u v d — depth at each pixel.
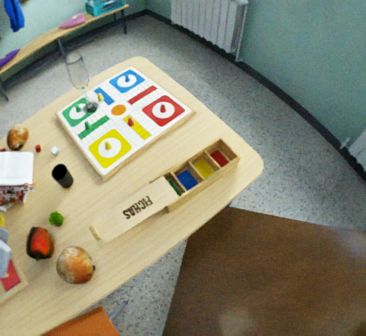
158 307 1.096
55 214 0.564
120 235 0.541
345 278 0.737
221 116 1.696
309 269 0.774
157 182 0.605
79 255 0.512
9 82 1.816
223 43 1.793
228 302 0.731
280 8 1.258
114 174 0.667
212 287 0.760
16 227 0.577
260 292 0.744
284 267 0.785
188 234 0.590
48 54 2.010
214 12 1.620
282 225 0.866
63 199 0.627
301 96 1.623
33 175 0.662
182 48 2.121
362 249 0.791
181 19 1.983
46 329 0.442
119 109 0.769
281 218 0.880
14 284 0.476
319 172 1.485
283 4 1.214
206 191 0.646
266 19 1.422
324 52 1.215
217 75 1.921
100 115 0.757
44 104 1.783
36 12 1.613
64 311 0.476
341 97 1.307
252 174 0.671
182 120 0.747
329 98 1.405
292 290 0.739
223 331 0.678
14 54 1.594
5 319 0.431
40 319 0.454
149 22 2.422
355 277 0.733
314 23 1.129
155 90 0.811
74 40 2.111
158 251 0.567
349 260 0.774
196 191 0.615
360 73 1.066
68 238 0.574
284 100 1.786
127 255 0.560
